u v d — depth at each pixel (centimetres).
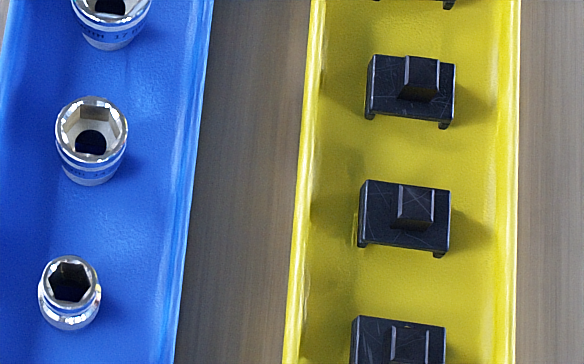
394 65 39.4
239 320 38.0
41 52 41.0
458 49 40.7
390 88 39.2
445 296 37.8
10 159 39.7
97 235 38.8
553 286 38.1
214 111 40.5
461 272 38.1
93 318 37.0
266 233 39.0
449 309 37.7
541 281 38.2
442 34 40.9
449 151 39.4
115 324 37.8
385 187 38.0
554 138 39.8
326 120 39.9
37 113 40.3
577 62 40.7
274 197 39.4
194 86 39.1
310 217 38.7
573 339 37.6
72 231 38.8
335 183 39.2
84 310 35.7
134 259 38.5
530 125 40.0
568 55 40.8
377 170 39.3
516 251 37.2
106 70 40.7
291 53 41.1
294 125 40.2
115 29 38.4
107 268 38.4
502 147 38.9
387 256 38.3
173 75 40.6
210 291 38.4
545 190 39.2
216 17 41.6
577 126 39.9
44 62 40.9
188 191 37.9
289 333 36.5
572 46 40.9
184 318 38.1
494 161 39.1
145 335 37.6
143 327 37.7
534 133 39.9
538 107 40.2
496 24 40.8
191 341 37.8
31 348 37.6
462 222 38.6
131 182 39.4
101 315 37.9
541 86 40.5
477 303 37.7
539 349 37.5
